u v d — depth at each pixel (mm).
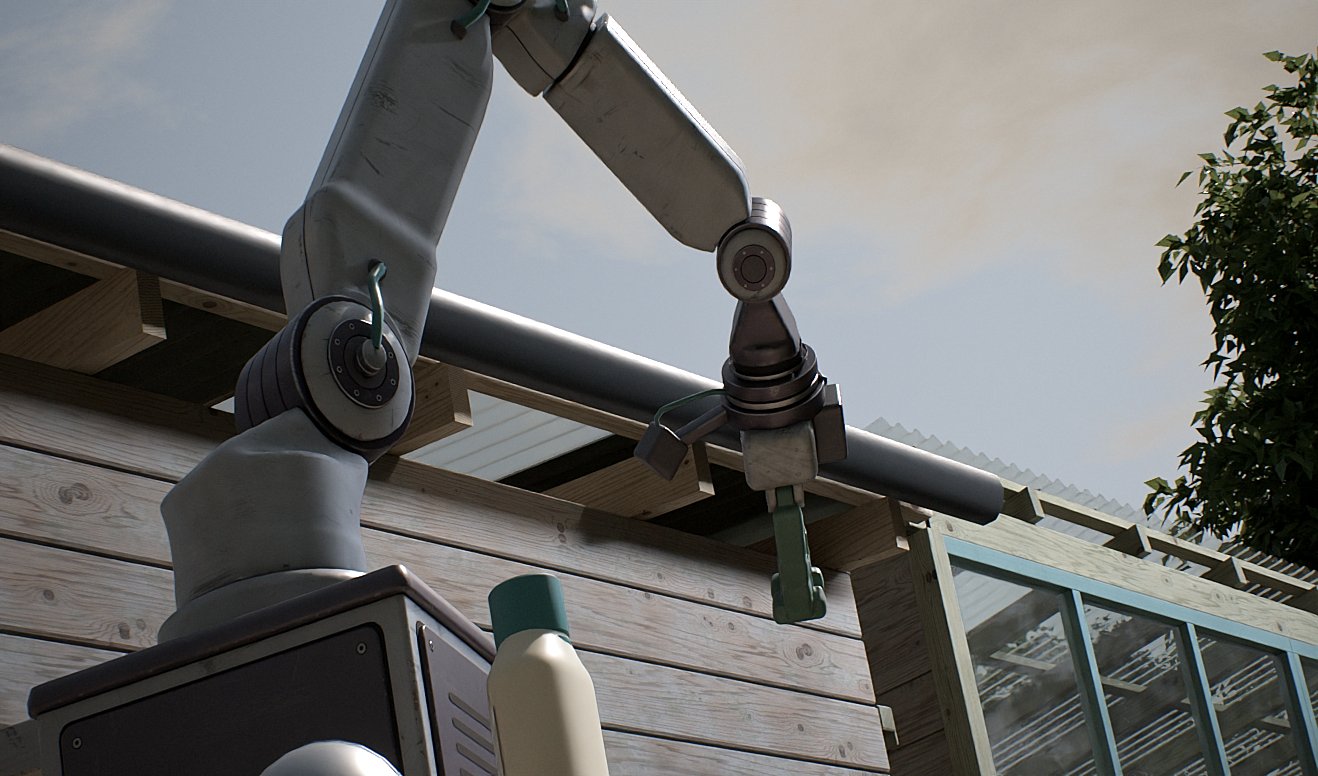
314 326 1387
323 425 1374
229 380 4410
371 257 1444
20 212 3460
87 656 3654
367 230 1448
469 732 1275
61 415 3770
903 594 6131
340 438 1378
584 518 4714
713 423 1717
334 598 1241
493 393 4444
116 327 3761
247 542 1310
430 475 4402
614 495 4867
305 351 1378
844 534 5337
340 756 925
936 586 6049
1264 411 28140
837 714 5171
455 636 1304
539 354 4263
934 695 6040
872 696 5301
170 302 4067
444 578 4338
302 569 1302
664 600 4827
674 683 4763
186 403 3987
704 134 1652
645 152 1650
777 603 1766
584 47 1629
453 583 4353
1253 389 28240
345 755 926
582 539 4687
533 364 4261
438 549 4352
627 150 1650
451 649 1281
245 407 1409
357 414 1381
